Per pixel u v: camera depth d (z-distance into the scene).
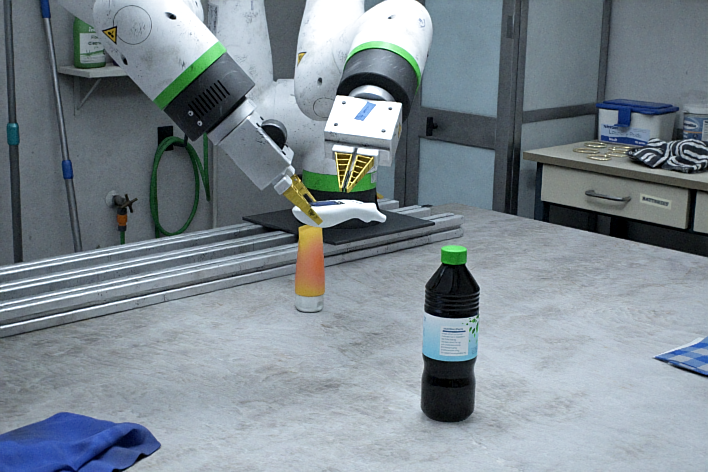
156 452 1.311
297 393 1.493
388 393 1.500
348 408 1.448
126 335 1.696
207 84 1.369
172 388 1.500
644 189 2.901
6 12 3.225
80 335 1.691
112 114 3.730
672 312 1.864
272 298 1.888
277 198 4.272
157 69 1.363
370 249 2.149
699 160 2.890
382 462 1.299
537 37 3.177
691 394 1.520
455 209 2.558
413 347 1.674
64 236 3.689
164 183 3.916
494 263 2.129
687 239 3.328
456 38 3.250
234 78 1.386
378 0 3.433
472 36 3.210
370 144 1.527
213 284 1.914
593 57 3.370
